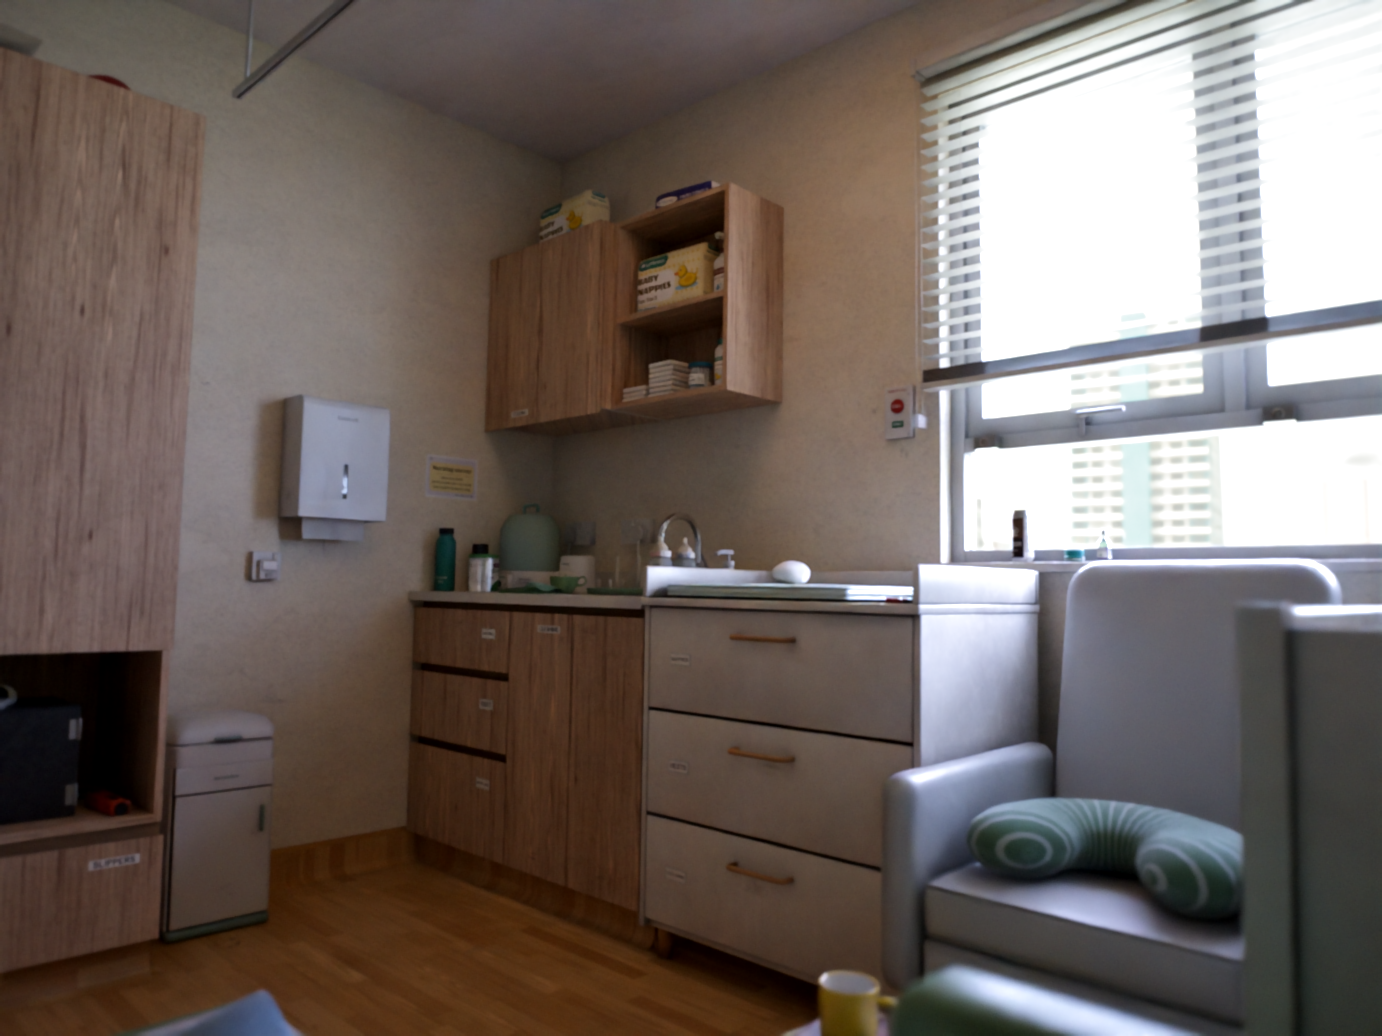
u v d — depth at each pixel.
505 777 2.885
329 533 3.028
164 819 2.483
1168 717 1.939
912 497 2.657
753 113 3.165
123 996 2.128
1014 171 2.457
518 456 3.650
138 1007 2.075
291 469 2.938
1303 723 0.875
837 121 2.924
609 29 2.920
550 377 3.291
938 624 1.992
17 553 2.048
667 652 2.428
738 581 2.740
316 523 2.996
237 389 2.910
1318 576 1.845
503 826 2.874
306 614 3.034
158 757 2.252
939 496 2.600
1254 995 0.875
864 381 2.793
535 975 2.302
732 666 2.278
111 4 2.699
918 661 1.941
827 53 2.969
